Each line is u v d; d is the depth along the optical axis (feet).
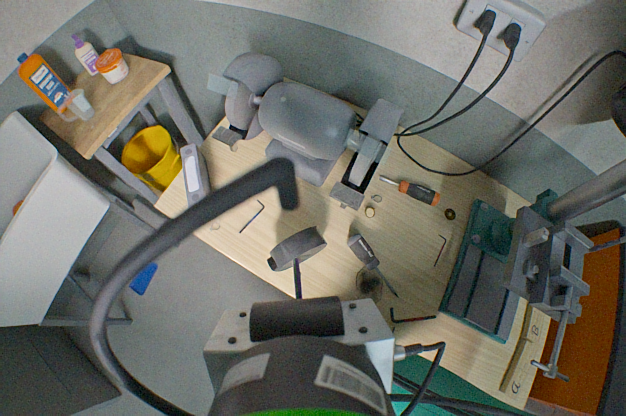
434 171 1.944
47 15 1.762
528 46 0.916
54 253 2.018
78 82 2.468
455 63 1.375
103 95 2.337
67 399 2.467
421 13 1.219
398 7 1.261
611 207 1.315
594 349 1.128
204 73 2.897
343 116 1.412
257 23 1.878
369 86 1.941
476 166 1.988
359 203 1.507
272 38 1.964
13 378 1.999
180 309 4.046
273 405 0.262
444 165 1.991
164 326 3.935
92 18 2.271
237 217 1.829
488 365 1.449
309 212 1.842
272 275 1.691
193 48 2.541
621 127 0.730
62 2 1.823
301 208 1.853
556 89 1.070
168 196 1.887
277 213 1.839
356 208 1.497
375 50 1.619
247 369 0.348
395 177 1.944
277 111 1.466
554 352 0.783
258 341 0.524
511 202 1.882
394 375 0.928
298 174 1.855
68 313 3.909
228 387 0.329
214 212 0.206
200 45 2.445
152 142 3.996
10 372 2.030
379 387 0.342
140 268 0.227
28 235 1.654
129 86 2.360
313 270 1.703
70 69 2.401
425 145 2.057
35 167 2.478
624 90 0.674
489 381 1.408
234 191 0.201
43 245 1.853
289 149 1.812
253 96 1.637
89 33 2.359
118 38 2.776
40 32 1.803
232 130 1.857
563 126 1.205
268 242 1.767
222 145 2.044
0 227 2.233
